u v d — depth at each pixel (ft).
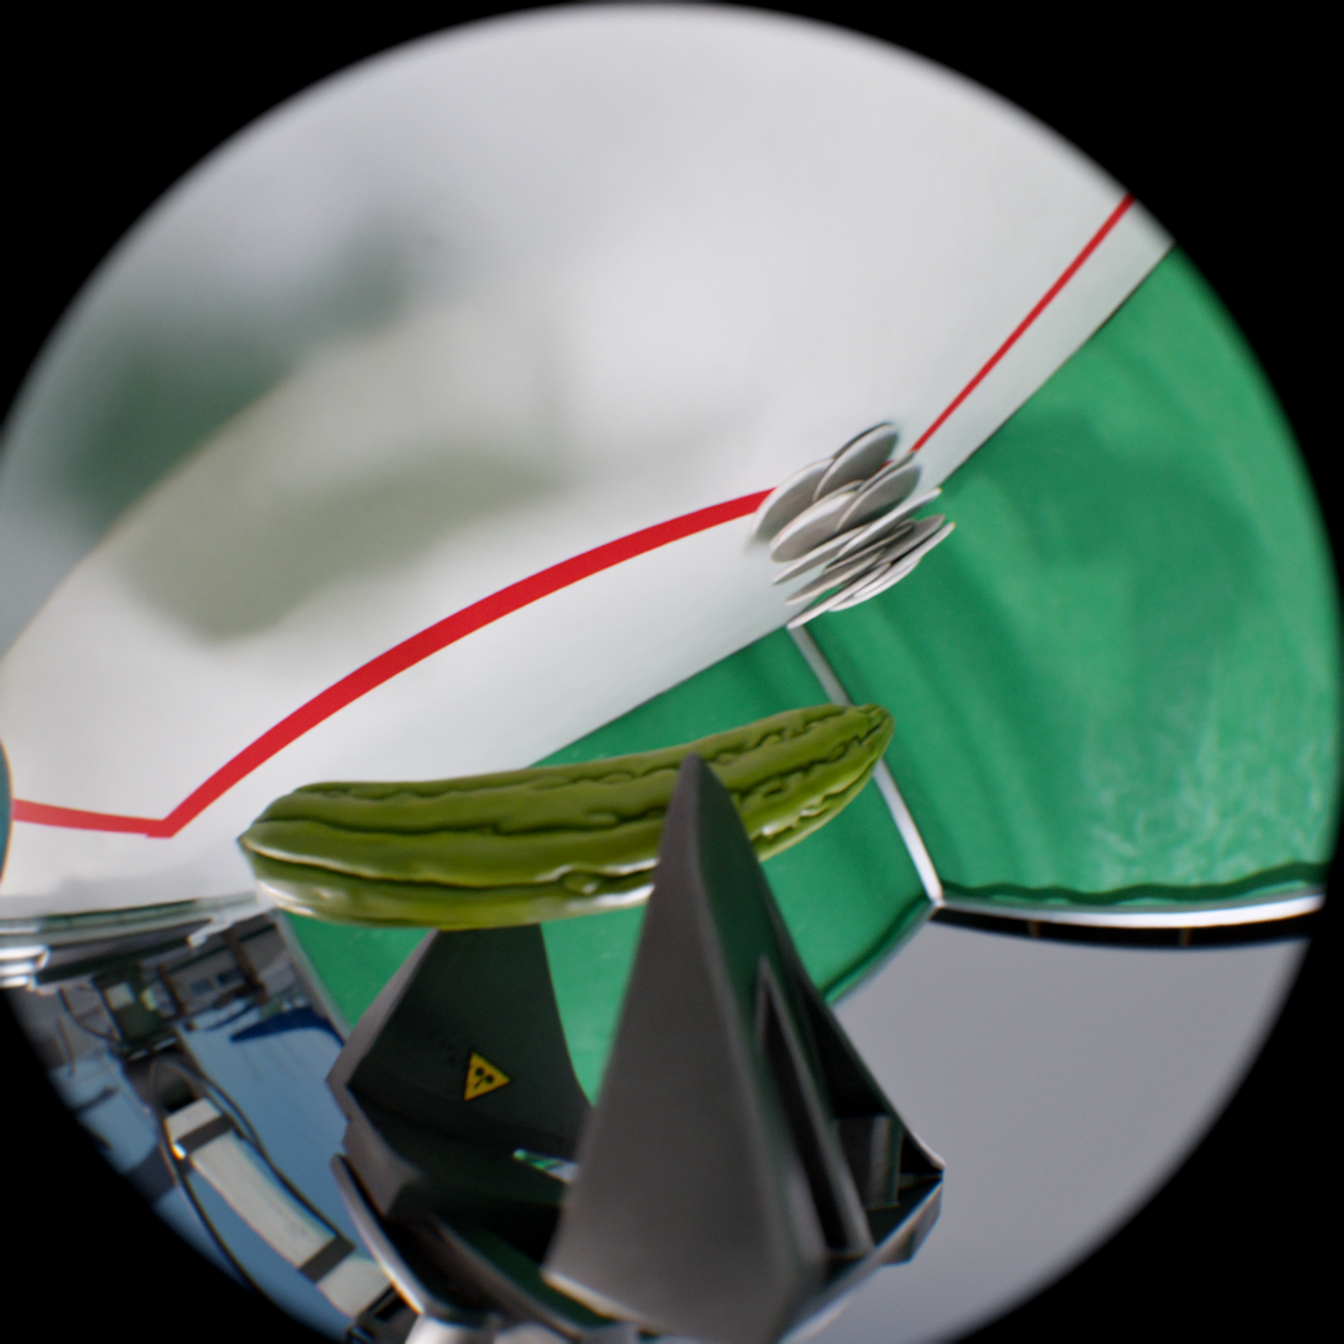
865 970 1.920
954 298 0.241
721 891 0.176
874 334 0.307
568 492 0.392
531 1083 0.238
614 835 0.240
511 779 0.268
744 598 1.250
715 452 0.450
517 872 0.222
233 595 0.212
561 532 0.453
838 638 2.118
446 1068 0.201
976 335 0.324
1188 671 0.462
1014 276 0.172
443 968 0.247
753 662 2.354
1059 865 1.209
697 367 0.296
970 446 0.870
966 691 1.507
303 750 0.495
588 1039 1.630
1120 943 1.979
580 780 0.279
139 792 0.233
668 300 0.210
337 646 0.372
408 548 0.326
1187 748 0.503
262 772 0.452
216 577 0.185
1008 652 1.211
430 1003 0.224
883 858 2.193
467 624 0.514
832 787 0.292
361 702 0.506
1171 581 0.448
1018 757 1.349
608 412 0.309
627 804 0.252
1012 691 1.271
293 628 0.299
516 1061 0.242
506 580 0.479
